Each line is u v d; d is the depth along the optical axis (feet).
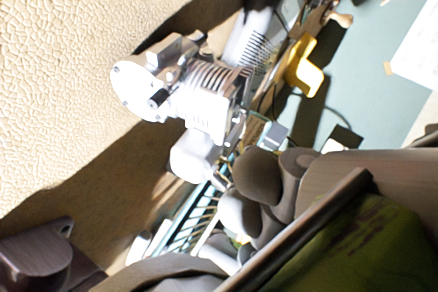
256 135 1.520
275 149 1.637
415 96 2.233
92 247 0.803
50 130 0.430
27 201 0.471
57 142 0.457
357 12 2.501
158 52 0.423
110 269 1.055
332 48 2.446
